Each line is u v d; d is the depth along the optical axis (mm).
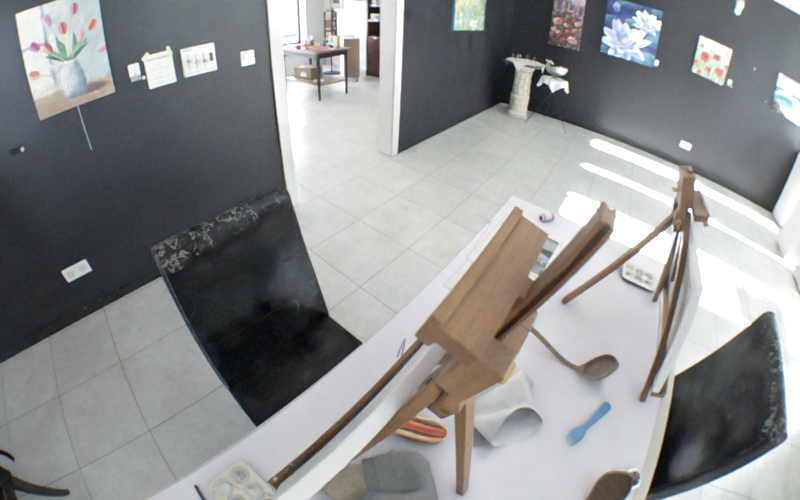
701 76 2528
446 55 3230
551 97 4288
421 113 3277
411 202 2492
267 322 874
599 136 3860
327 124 3919
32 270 1106
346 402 568
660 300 636
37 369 1018
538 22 3946
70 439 785
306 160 3095
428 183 2733
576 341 647
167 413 1049
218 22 1497
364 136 3592
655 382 431
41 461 621
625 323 662
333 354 927
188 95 1544
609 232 120
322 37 7125
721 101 2408
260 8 1637
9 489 277
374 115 4199
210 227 715
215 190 1888
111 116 1267
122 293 1572
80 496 578
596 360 562
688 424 405
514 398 540
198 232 696
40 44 853
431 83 3212
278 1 1680
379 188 2664
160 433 960
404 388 275
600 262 874
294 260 912
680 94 2845
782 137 1765
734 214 2157
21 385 896
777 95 1683
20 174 972
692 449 329
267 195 825
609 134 3818
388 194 2588
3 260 959
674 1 2421
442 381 218
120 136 1337
